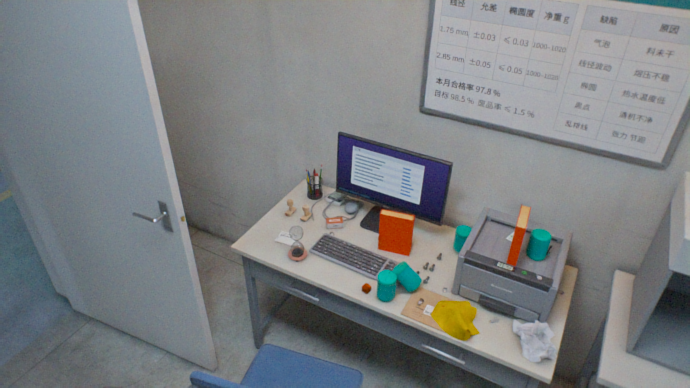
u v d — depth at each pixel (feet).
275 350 7.172
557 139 6.458
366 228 7.899
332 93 7.861
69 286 9.202
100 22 5.391
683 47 5.318
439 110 7.063
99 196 7.198
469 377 8.565
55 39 5.833
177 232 6.856
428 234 7.832
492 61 6.357
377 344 9.092
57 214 7.982
